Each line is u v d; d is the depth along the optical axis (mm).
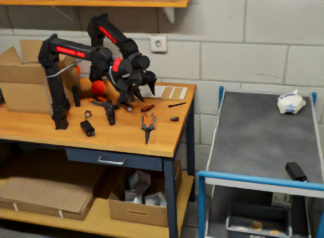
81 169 2375
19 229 2402
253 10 1781
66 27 2074
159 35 1945
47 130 1758
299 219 1683
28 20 2106
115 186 2127
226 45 1912
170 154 1578
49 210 2141
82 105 1937
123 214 2065
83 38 2089
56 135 1719
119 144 1634
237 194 1835
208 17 1853
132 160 1667
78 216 2096
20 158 2636
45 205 2126
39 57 1533
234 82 2020
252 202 1785
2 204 2215
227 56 1944
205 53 1964
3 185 2289
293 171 1376
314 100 1885
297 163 1476
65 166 2409
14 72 1751
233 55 1933
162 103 1909
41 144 1775
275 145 1580
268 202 1780
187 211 2451
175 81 2102
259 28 1822
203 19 1864
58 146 1755
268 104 1860
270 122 1726
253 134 1655
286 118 1746
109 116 1732
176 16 1888
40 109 1881
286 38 1818
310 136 1619
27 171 2388
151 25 1948
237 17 1819
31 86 1809
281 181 1255
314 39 1789
